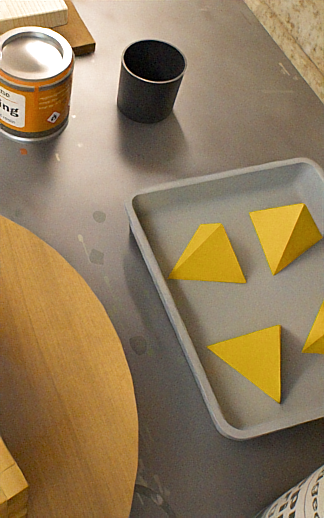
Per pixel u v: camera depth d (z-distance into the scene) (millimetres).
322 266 538
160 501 425
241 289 521
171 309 476
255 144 619
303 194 579
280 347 484
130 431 407
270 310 511
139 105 608
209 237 498
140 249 532
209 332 497
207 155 608
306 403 467
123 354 438
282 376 479
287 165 567
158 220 557
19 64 561
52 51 575
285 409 464
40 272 472
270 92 663
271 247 534
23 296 460
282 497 379
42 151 600
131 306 510
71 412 412
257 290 521
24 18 633
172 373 479
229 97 655
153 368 480
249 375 473
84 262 531
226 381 474
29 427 405
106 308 508
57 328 446
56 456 396
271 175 570
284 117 643
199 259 510
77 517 376
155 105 606
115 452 399
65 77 558
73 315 453
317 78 662
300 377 479
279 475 440
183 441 450
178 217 560
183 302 511
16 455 395
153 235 547
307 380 478
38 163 591
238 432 426
